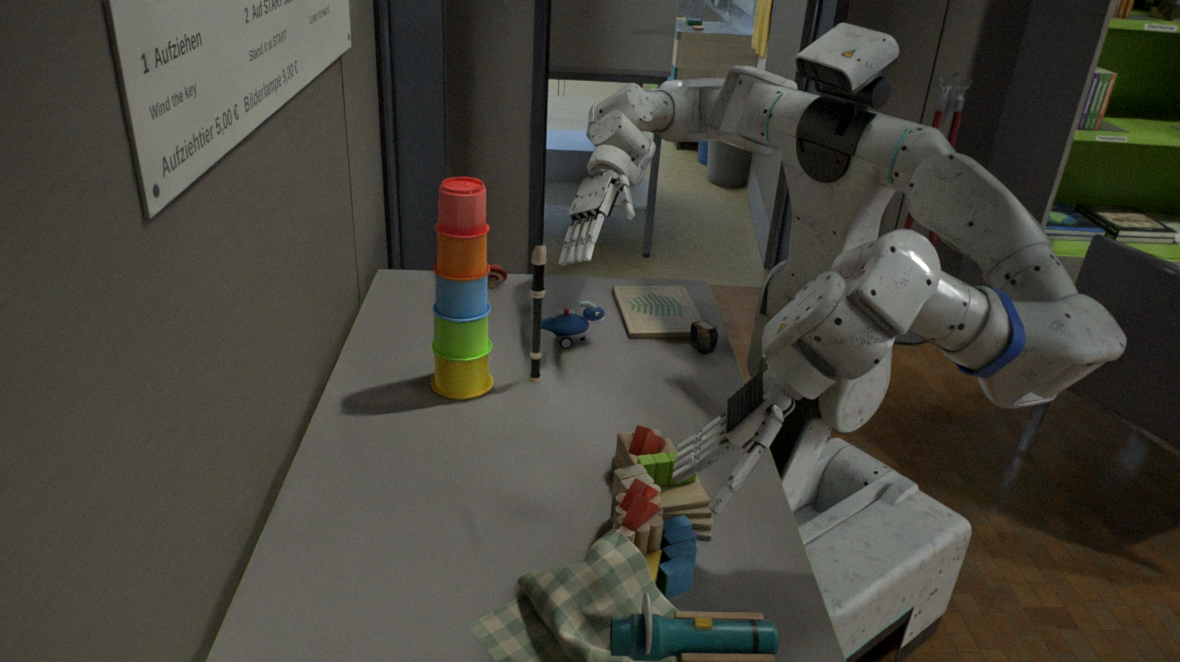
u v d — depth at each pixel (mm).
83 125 658
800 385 917
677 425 1325
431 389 1380
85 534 681
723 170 4619
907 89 3061
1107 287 2215
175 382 847
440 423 1298
